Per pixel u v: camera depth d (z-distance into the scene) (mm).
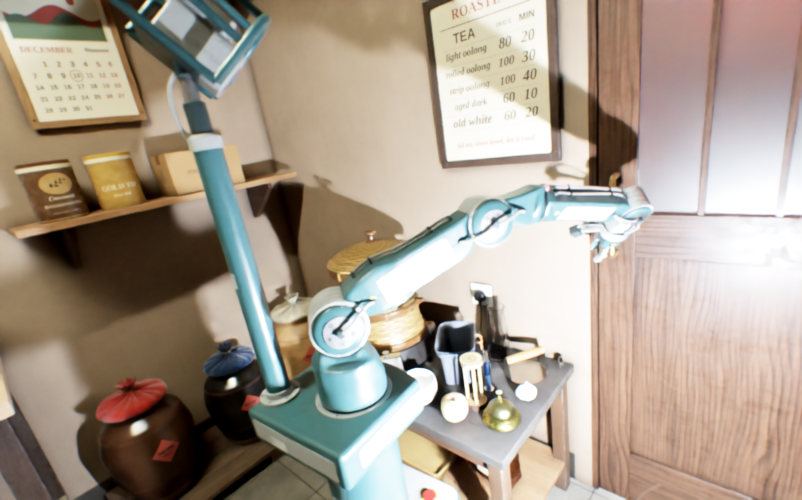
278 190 2209
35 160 1475
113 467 1490
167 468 1560
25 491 1107
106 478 1742
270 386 862
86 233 1606
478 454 1068
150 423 1529
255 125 2076
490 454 1049
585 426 1417
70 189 1398
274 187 2190
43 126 1463
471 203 803
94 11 1542
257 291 804
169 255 1838
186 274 1900
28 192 1346
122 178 1494
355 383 778
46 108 1469
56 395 1587
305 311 2019
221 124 1950
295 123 1935
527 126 1178
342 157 1792
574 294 1278
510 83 1169
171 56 634
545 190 821
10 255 1451
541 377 1311
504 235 798
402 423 824
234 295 2084
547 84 1103
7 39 1379
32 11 1417
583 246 1207
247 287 791
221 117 1947
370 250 1371
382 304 780
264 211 2160
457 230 785
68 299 1585
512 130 1212
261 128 2102
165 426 1554
